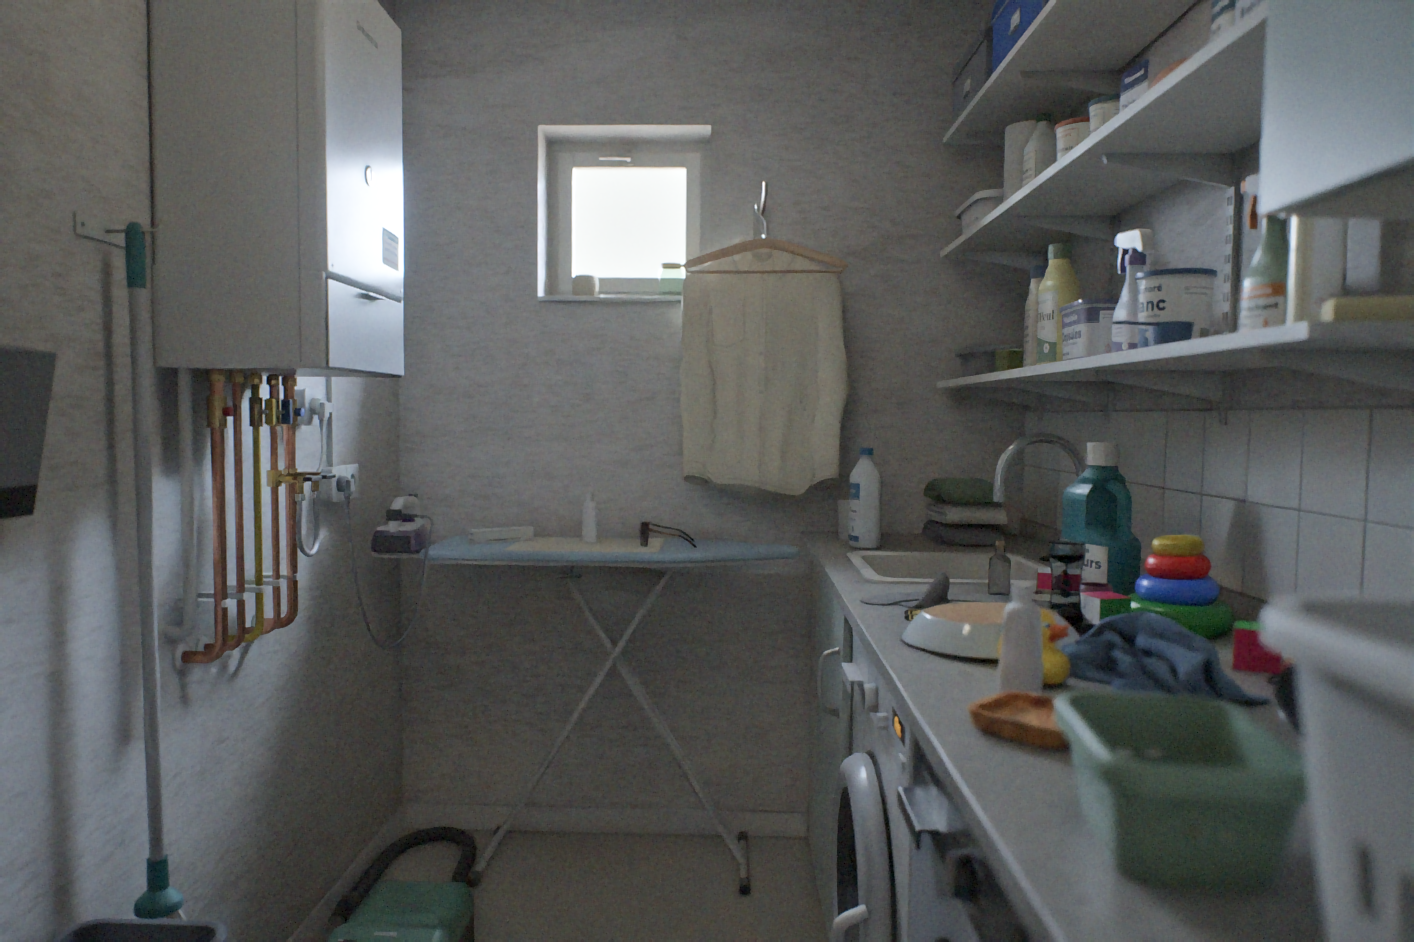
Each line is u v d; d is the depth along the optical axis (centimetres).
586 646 286.6
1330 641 49.7
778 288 266.4
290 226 160.0
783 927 236.3
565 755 288.8
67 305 141.0
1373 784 49.5
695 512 283.1
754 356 267.9
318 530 197.9
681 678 286.2
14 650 131.2
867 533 244.0
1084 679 123.6
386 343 189.3
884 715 146.7
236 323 161.2
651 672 286.4
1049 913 65.2
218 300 161.1
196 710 176.8
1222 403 165.8
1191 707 84.0
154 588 152.1
